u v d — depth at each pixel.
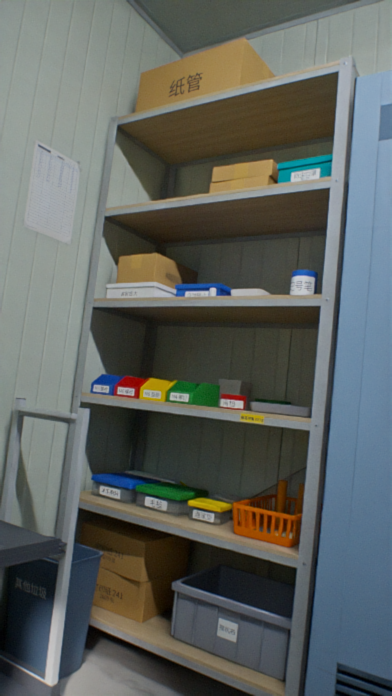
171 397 1.702
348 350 1.336
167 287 1.867
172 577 1.843
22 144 1.688
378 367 1.290
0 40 1.598
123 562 1.754
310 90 1.666
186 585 1.612
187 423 2.115
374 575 1.224
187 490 1.796
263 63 1.868
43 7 1.730
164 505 1.717
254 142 2.044
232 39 2.270
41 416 1.584
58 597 1.445
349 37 1.975
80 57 1.881
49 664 1.429
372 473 1.261
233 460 1.983
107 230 2.039
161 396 1.724
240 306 1.699
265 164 1.656
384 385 1.276
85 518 1.994
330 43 2.015
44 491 1.821
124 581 1.748
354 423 1.302
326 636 1.261
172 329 2.222
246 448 1.962
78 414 1.501
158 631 1.650
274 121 1.876
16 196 1.678
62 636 1.448
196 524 1.616
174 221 1.981
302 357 1.897
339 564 1.271
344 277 1.369
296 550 1.432
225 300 1.615
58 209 1.826
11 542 1.398
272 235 2.000
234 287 2.090
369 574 1.230
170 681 1.616
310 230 1.914
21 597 1.596
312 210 1.722
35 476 1.785
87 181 1.940
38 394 1.786
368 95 1.403
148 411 2.227
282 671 1.415
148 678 1.619
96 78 1.954
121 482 1.823
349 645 1.230
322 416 1.398
